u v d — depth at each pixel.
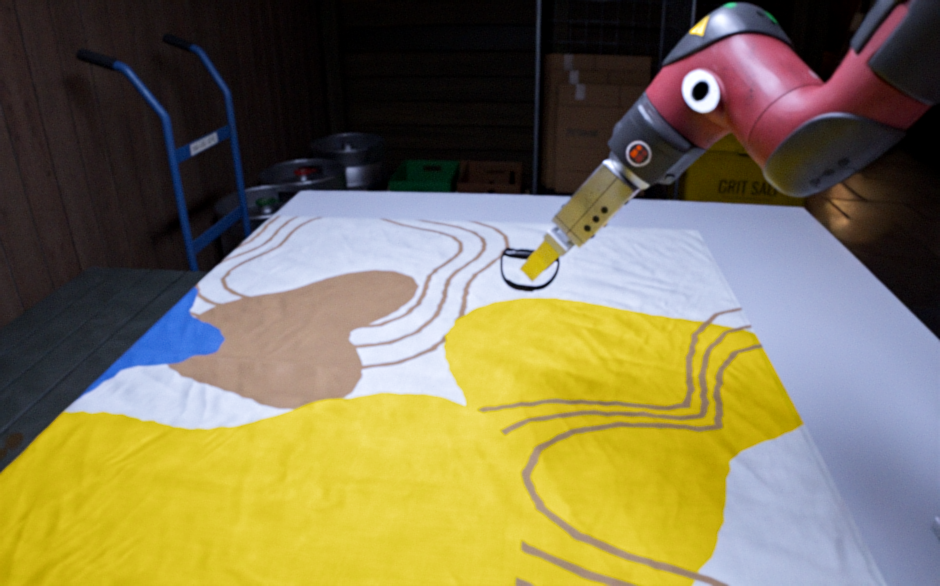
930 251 3.245
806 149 0.444
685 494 0.655
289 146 3.284
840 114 0.415
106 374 0.871
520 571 0.573
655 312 1.024
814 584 0.537
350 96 3.804
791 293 1.078
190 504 0.648
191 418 0.779
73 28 1.645
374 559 0.588
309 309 1.049
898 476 0.657
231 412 0.797
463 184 3.022
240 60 2.674
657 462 0.703
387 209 1.496
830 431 0.736
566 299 1.070
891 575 0.539
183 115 2.262
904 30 0.365
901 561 0.553
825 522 0.605
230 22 2.550
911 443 0.706
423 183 3.051
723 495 0.650
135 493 0.660
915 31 0.360
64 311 1.482
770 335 0.950
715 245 1.279
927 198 4.123
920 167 4.890
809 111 0.437
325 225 1.405
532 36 3.515
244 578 0.561
